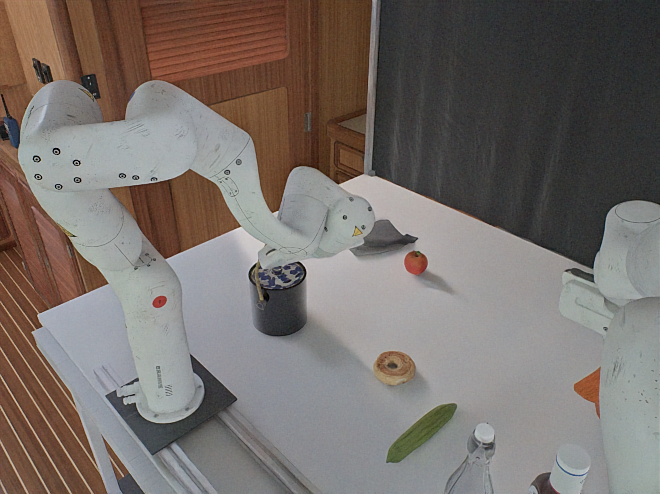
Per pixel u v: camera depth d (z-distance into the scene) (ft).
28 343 8.275
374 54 5.616
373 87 5.811
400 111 5.735
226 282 4.604
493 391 3.624
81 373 3.738
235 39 6.260
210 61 6.138
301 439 3.293
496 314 4.286
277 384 3.658
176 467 3.013
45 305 9.032
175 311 2.940
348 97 7.856
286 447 3.245
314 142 7.700
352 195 2.836
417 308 4.339
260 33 6.479
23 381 7.637
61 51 5.025
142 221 6.277
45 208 2.379
